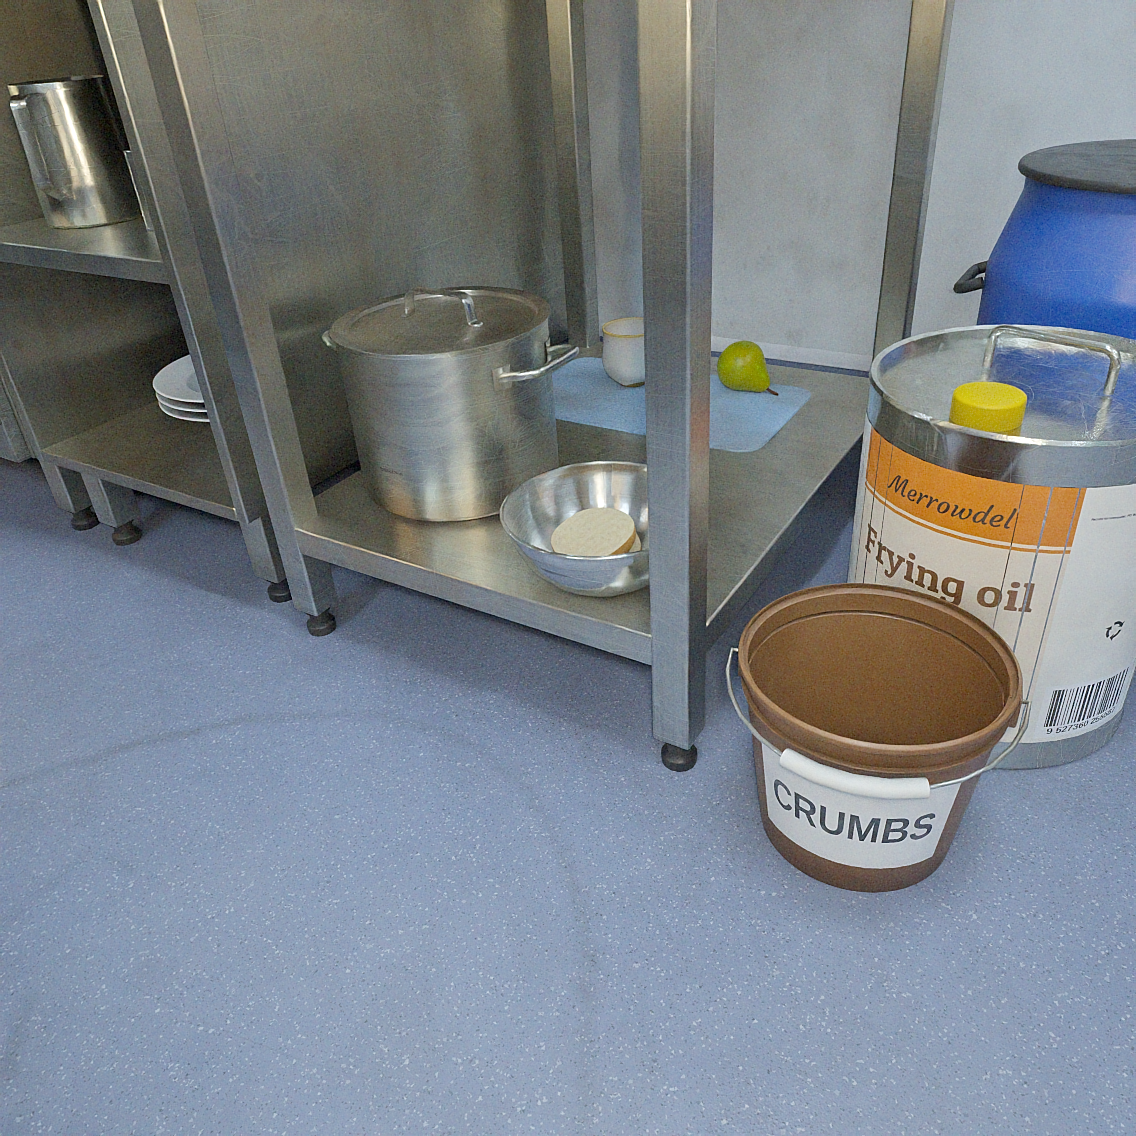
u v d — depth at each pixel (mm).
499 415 1006
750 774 918
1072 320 971
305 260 1091
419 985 747
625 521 917
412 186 1210
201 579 1304
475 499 1043
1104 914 759
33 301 1251
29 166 1134
